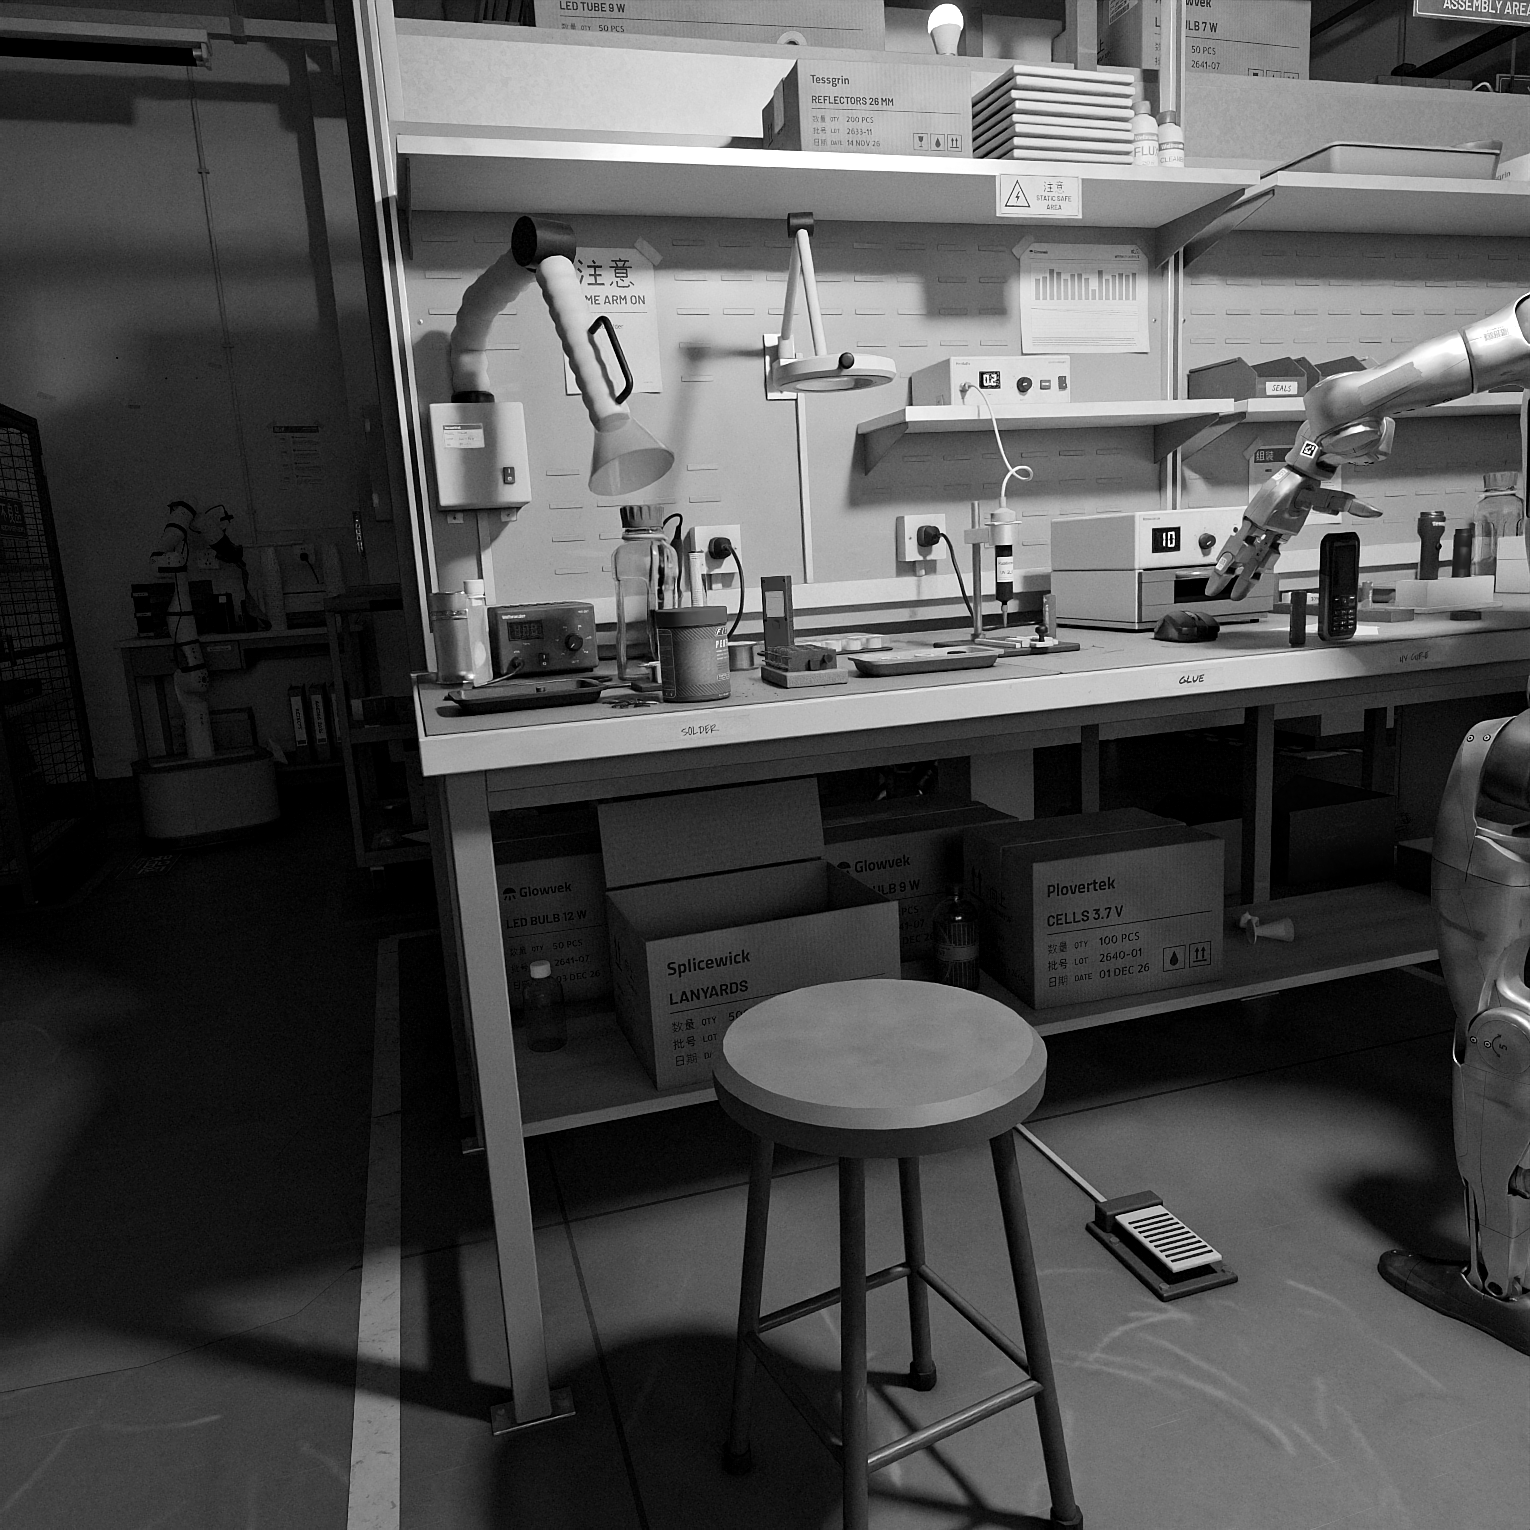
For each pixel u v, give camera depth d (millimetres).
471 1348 1399
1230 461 2114
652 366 1784
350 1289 1529
